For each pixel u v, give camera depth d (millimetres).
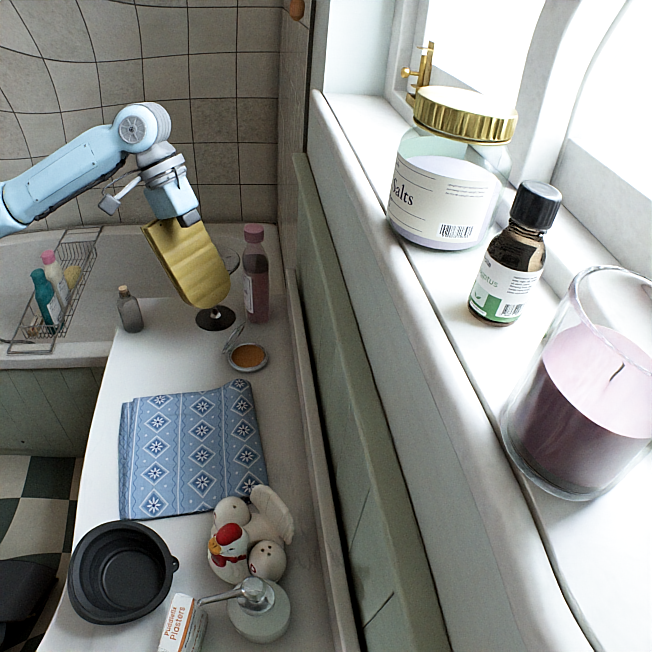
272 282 1405
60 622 465
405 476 337
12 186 569
